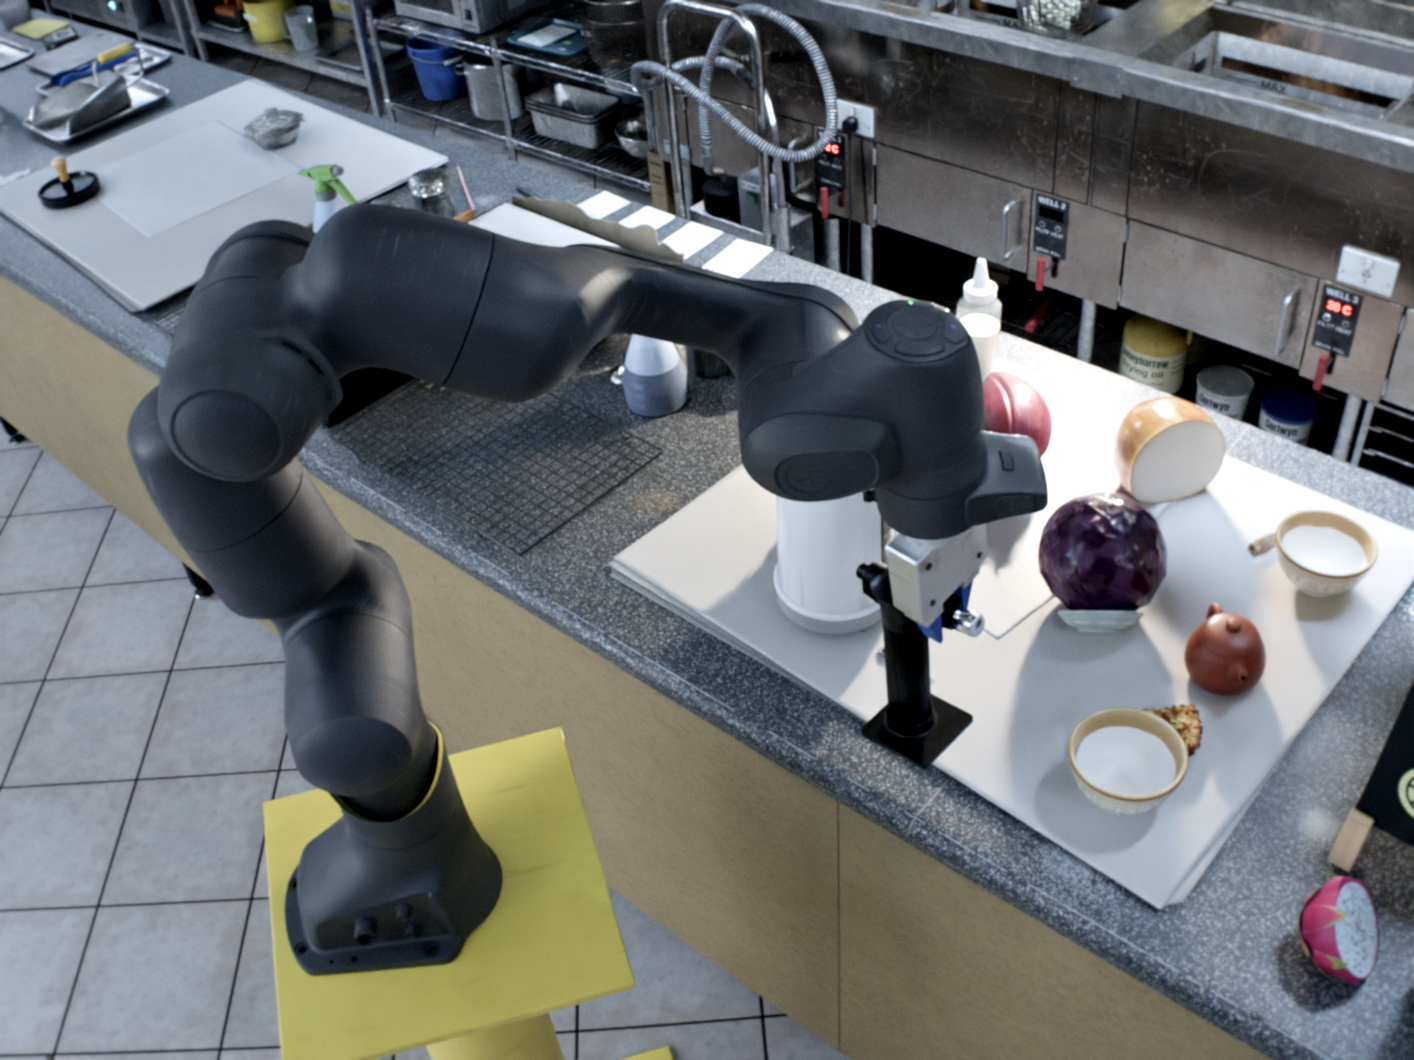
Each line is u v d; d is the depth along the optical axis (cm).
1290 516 155.3
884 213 340.1
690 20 348.6
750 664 155.6
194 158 277.8
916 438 94.3
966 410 93.6
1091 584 146.5
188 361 82.9
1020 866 131.1
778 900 172.8
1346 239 257.9
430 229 86.3
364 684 105.0
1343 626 149.9
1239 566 159.1
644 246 223.6
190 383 82.4
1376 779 121.9
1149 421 163.5
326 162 268.6
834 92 312.1
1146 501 168.2
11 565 321.0
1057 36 307.2
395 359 87.8
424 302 85.1
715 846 176.8
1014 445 103.2
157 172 274.4
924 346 90.8
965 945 147.0
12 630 302.6
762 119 322.8
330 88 539.1
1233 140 263.7
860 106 325.4
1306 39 282.9
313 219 249.2
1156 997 127.6
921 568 104.9
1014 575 161.6
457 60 469.2
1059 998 139.7
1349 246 258.3
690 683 154.3
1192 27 290.1
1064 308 356.5
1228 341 290.2
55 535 328.5
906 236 402.4
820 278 219.2
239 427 83.3
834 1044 186.2
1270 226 268.2
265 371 82.9
